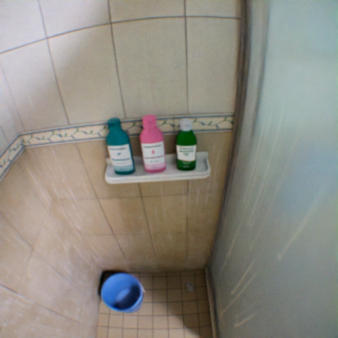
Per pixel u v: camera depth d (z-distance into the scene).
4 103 0.567
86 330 0.926
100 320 1.124
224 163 0.787
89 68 0.542
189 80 0.582
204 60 0.544
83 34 0.476
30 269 0.627
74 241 1.061
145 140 0.630
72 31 0.468
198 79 0.581
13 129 0.628
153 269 1.400
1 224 0.525
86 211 0.949
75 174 0.797
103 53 0.518
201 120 0.667
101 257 1.270
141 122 0.665
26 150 0.710
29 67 0.513
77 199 0.894
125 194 0.877
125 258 1.274
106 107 0.625
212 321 1.056
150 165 0.692
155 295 1.292
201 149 0.742
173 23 0.476
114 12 0.446
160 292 1.309
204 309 1.184
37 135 0.671
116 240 1.123
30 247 0.662
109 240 1.122
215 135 0.706
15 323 0.477
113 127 0.598
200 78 0.579
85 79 0.562
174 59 0.541
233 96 0.616
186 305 1.220
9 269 0.514
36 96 0.578
